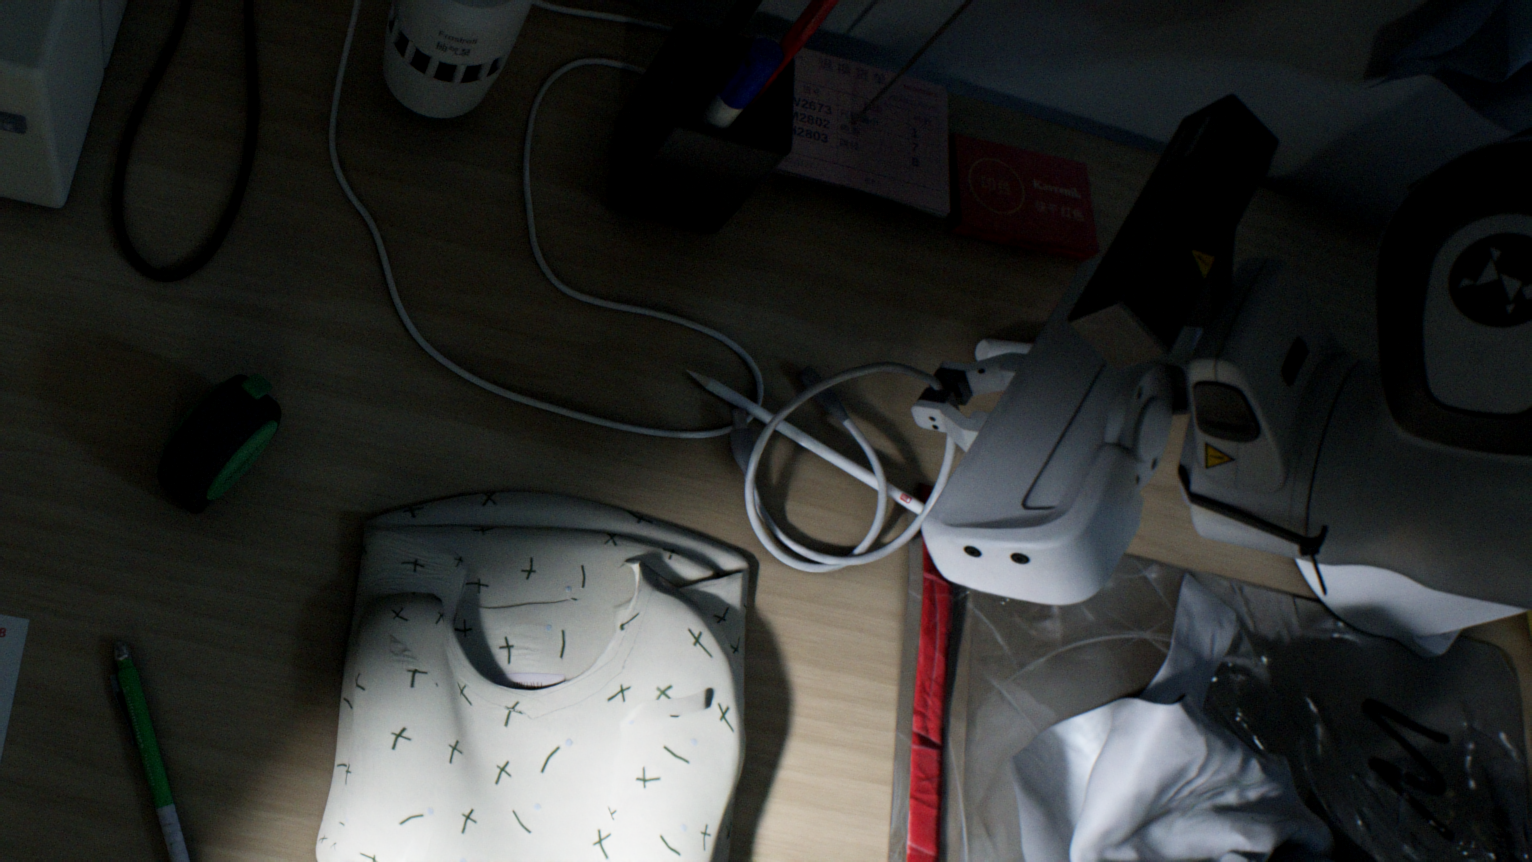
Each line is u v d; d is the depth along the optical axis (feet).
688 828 1.880
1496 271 1.130
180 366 2.132
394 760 1.876
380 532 2.022
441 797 1.867
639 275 2.273
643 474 2.149
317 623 2.015
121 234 2.179
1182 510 2.234
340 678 1.990
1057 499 1.622
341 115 2.321
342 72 2.312
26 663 1.951
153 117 2.282
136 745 1.924
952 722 2.060
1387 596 2.096
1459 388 1.180
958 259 2.358
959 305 2.324
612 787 1.927
